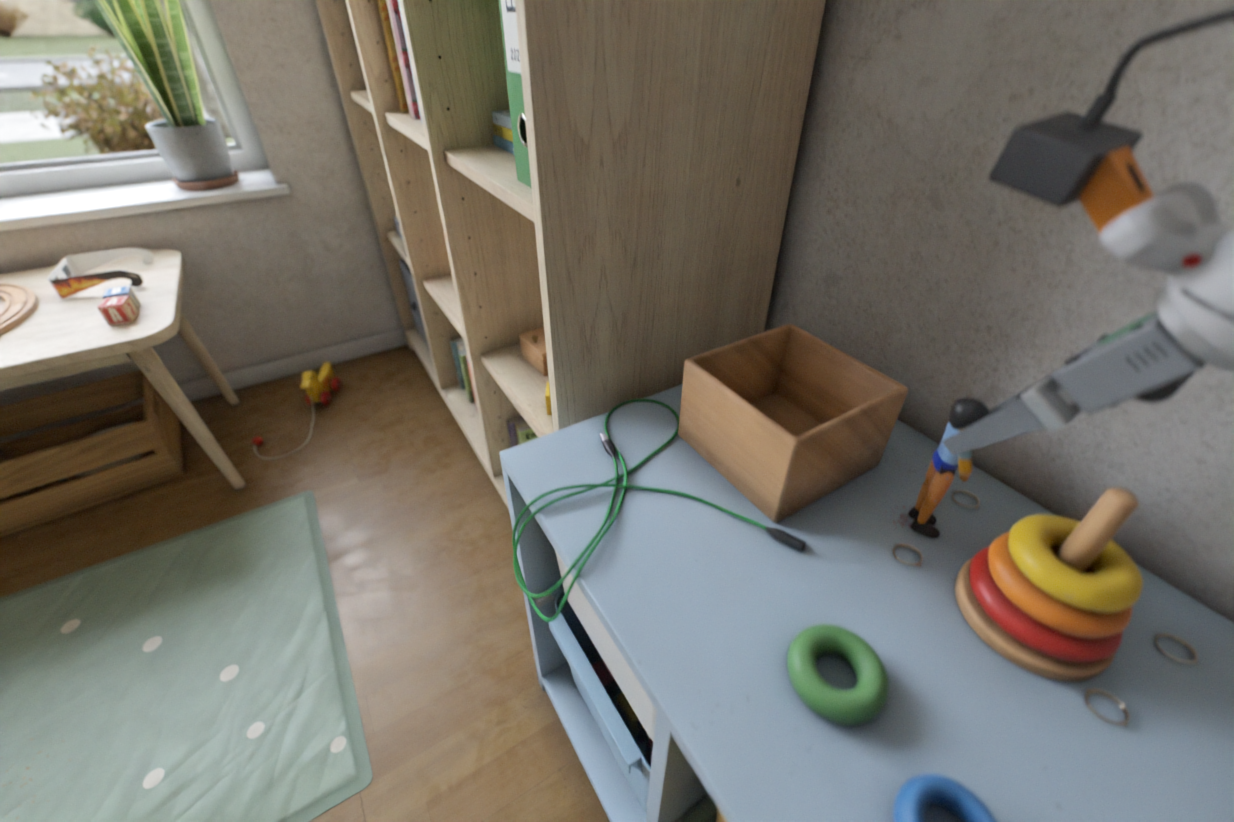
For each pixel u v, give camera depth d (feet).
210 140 4.330
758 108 1.953
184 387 4.996
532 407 2.893
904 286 2.022
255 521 3.888
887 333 2.145
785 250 2.463
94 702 2.877
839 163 2.095
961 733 1.218
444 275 4.293
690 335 2.380
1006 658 1.352
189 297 4.703
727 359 1.952
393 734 2.779
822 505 1.773
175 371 4.932
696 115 1.830
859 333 2.259
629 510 1.749
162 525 3.877
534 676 3.024
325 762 2.657
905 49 1.764
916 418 2.152
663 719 1.283
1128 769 1.163
